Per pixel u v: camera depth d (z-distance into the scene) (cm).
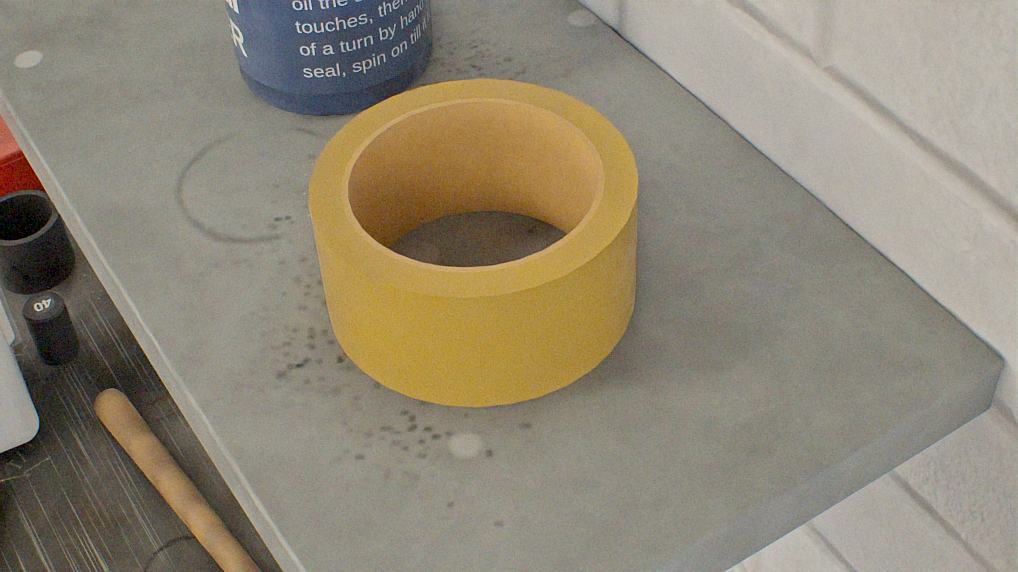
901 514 55.7
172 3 61.9
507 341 43.8
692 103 55.7
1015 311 45.0
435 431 45.2
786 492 43.1
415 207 50.9
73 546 120.7
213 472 125.7
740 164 53.1
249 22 53.8
